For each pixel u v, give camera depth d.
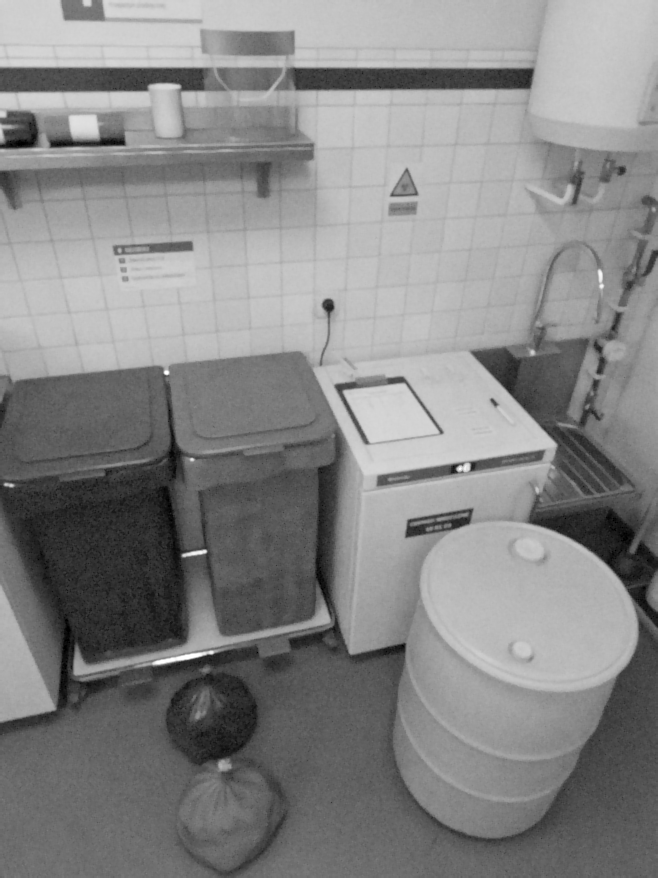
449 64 1.564
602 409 2.463
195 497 2.182
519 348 2.129
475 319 2.046
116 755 1.772
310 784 1.721
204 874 1.540
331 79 1.513
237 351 1.886
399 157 1.669
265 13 1.407
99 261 1.625
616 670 1.215
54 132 1.282
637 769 1.777
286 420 1.559
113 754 1.775
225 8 1.382
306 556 1.840
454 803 1.527
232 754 1.783
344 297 1.873
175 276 1.699
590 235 1.970
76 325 1.709
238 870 1.548
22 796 1.677
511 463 1.633
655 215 1.912
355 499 1.633
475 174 1.752
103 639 1.819
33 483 1.396
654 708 1.931
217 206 1.621
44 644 1.740
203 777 1.525
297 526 1.753
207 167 1.559
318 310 1.863
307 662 2.034
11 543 1.565
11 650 1.583
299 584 1.903
